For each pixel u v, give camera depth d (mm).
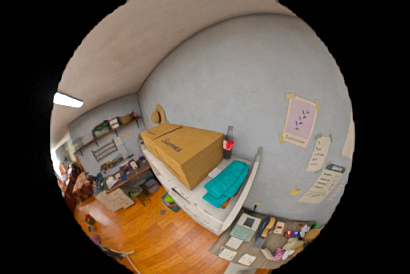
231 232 401
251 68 287
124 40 150
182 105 700
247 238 301
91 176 642
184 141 407
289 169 311
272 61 205
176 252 480
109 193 843
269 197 448
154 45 354
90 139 814
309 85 127
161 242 627
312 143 187
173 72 613
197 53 409
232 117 465
